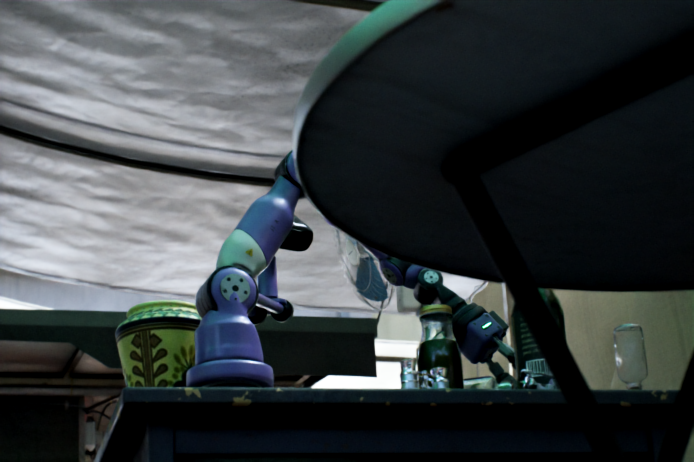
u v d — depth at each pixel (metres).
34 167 6.339
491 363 2.634
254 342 2.513
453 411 2.304
